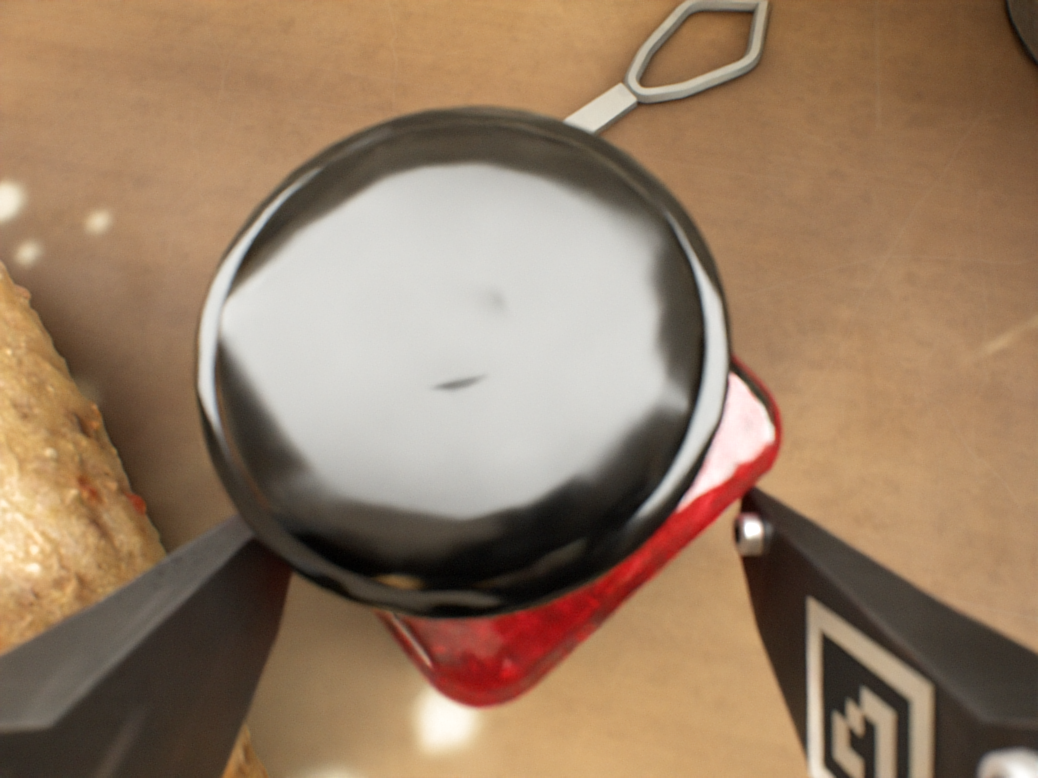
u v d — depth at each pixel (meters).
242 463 0.091
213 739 0.098
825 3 0.220
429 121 0.105
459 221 0.098
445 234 0.098
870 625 0.086
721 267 0.200
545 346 0.092
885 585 0.093
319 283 0.097
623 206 0.097
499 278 0.095
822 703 0.098
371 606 0.088
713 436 0.090
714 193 0.206
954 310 0.192
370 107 0.221
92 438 0.163
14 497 0.132
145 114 0.226
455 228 0.098
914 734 0.079
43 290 0.212
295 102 0.223
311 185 0.101
